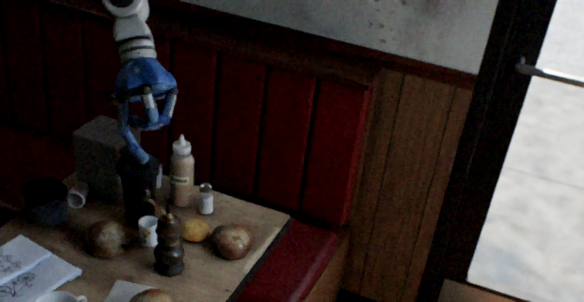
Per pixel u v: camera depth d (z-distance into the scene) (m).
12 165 2.496
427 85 2.126
